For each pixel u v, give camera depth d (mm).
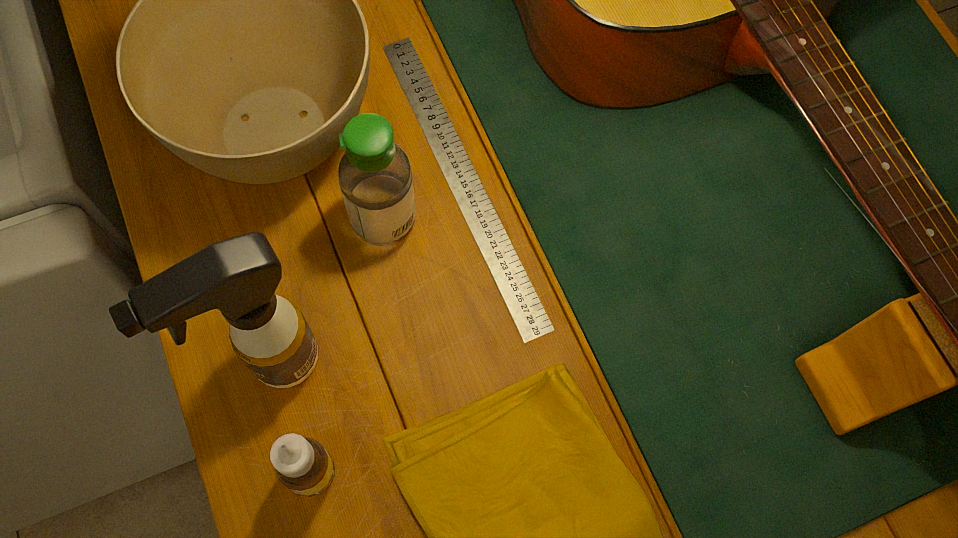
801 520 608
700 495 612
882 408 597
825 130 592
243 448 619
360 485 611
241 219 686
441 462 613
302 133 712
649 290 670
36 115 739
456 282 672
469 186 703
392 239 663
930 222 568
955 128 735
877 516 611
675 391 640
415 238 685
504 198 701
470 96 731
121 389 998
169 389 1063
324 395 635
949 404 643
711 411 635
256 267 465
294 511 603
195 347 646
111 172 699
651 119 728
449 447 618
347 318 658
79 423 1042
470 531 596
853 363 611
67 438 1072
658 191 703
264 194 695
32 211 722
